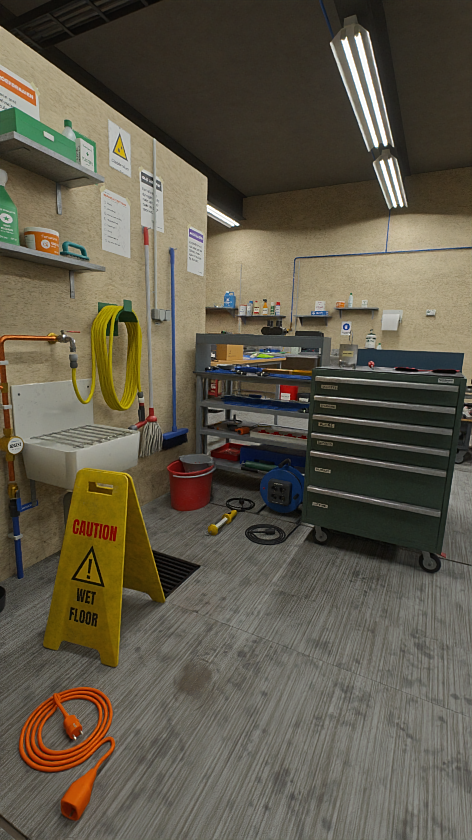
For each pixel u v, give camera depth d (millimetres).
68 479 1624
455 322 5515
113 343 2179
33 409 1775
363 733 1123
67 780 979
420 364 2266
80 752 1041
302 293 6385
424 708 1207
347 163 5189
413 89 3647
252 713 1172
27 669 1297
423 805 952
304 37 3071
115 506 1361
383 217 5694
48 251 1613
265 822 907
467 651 1440
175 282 2612
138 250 2268
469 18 2841
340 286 6110
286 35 3058
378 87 2875
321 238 6117
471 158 4933
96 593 1352
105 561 1354
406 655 1412
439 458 1784
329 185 5932
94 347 2022
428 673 1337
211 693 1233
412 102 3842
